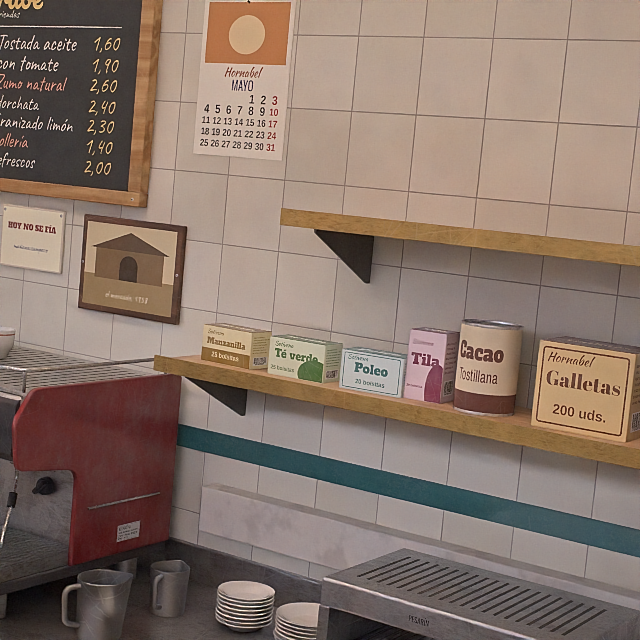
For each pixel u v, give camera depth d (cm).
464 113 248.8
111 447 268.9
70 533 263.5
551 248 213.8
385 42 257.8
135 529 278.8
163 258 289.6
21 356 294.2
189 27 285.1
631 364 214.7
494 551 248.8
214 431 285.5
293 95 270.5
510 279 244.7
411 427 257.9
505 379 229.9
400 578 225.5
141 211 294.8
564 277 238.7
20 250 315.6
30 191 309.6
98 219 300.0
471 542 251.4
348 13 262.3
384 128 258.7
